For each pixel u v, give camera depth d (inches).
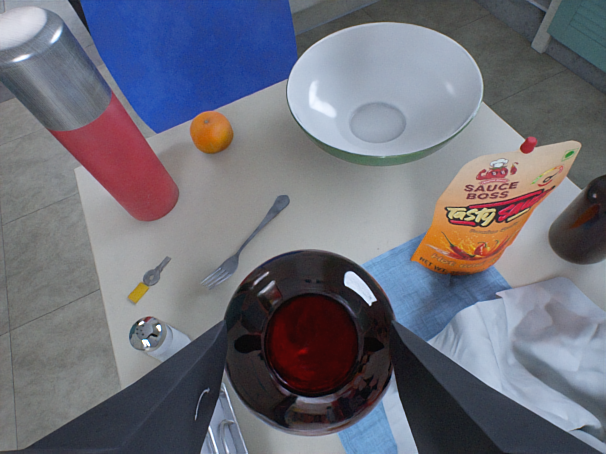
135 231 20.94
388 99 22.73
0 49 12.30
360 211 19.95
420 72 22.22
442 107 20.90
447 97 20.95
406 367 4.08
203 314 18.17
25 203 61.23
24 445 43.66
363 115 22.80
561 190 19.24
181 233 20.54
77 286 52.84
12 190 62.91
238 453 15.05
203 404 3.96
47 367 47.74
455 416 3.12
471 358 12.87
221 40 36.63
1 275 55.11
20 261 55.92
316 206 20.41
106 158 16.55
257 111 24.42
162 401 3.12
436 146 17.31
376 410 15.34
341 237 19.34
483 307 14.70
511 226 14.39
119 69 33.92
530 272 17.39
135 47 33.86
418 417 3.85
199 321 18.02
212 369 4.16
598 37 54.74
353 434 15.02
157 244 20.37
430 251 16.79
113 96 15.83
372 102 22.98
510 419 2.86
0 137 69.55
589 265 17.26
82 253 55.39
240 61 38.63
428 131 20.54
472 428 2.88
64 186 62.09
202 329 17.81
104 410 3.01
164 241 20.42
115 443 2.64
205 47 36.46
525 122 57.89
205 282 18.97
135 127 17.46
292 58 39.59
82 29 83.73
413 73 22.40
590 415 12.95
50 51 12.74
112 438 2.69
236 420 15.69
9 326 51.09
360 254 18.76
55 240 57.05
